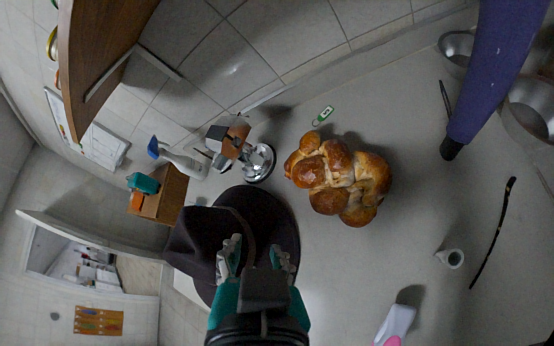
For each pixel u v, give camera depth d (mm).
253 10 269
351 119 320
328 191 229
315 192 263
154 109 526
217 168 361
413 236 139
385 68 298
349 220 204
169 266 1838
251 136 531
